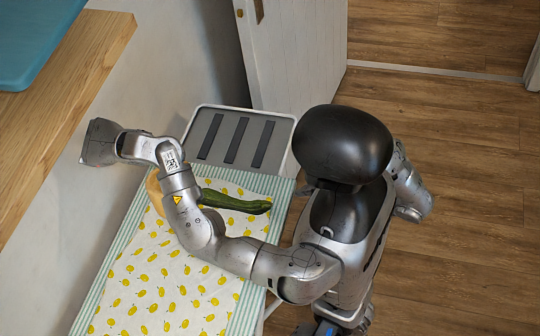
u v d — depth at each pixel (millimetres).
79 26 832
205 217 852
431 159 2276
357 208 827
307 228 855
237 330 1015
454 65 2591
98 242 1187
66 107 728
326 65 2258
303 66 1959
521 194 2134
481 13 2796
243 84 2043
